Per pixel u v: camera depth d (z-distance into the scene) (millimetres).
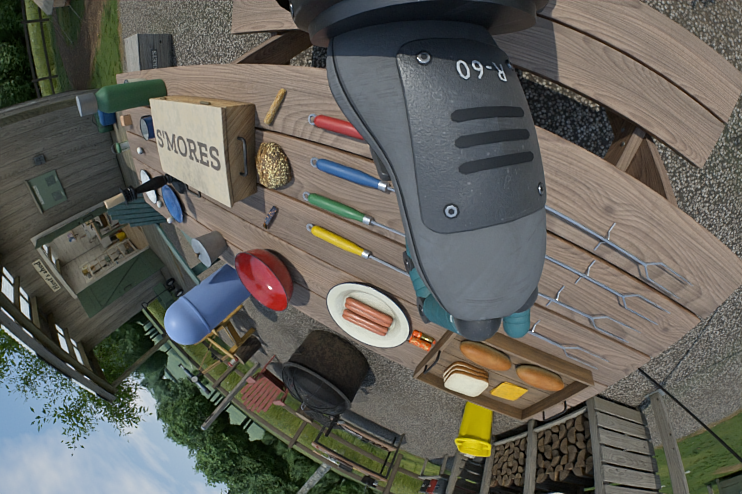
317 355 2077
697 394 756
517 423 1854
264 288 787
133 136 848
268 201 608
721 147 374
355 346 2253
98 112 2233
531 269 52
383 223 486
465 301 55
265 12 604
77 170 2540
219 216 769
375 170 434
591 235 306
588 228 290
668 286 255
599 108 629
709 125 235
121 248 5899
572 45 350
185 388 30325
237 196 546
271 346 3458
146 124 591
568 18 321
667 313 271
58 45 2953
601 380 413
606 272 316
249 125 483
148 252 4438
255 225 701
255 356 4353
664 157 554
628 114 355
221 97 498
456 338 549
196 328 1794
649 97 306
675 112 281
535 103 751
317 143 472
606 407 1113
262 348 3770
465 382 566
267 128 489
